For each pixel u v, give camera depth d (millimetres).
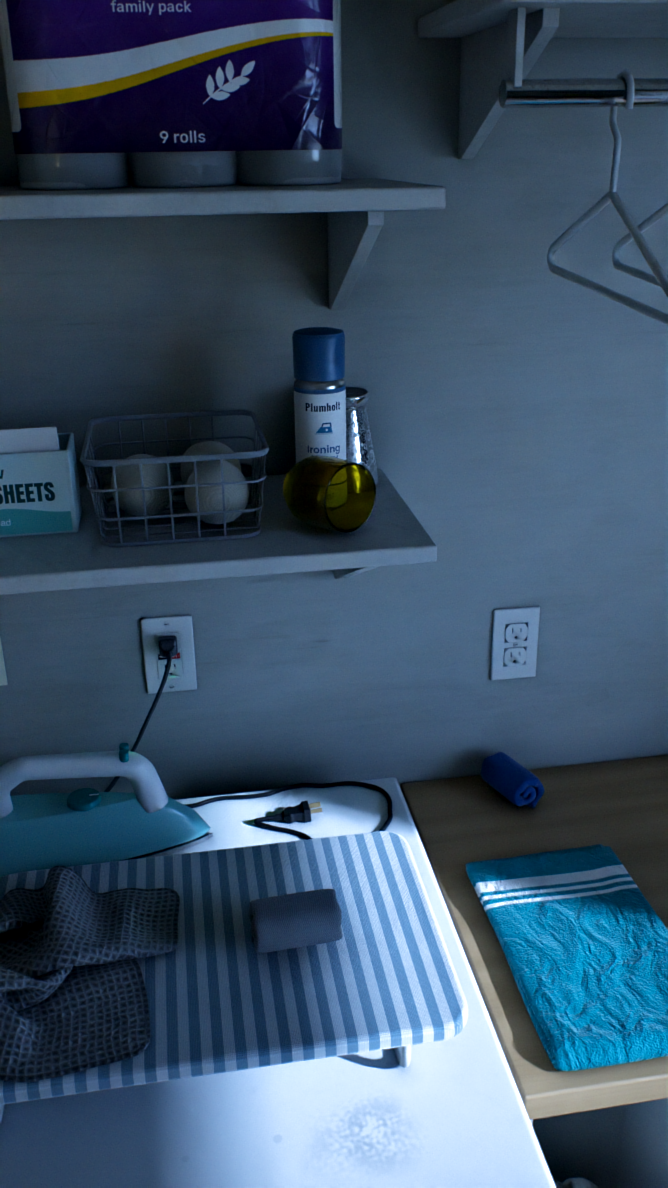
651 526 1486
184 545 1121
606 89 980
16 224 1198
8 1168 907
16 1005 962
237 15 975
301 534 1148
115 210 932
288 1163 908
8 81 991
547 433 1405
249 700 1486
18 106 990
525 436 1402
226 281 1261
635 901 1291
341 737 1535
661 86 987
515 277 1317
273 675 1477
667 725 1626
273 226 1245
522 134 1252
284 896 1029
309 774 1551
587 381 1386
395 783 1447
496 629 1502
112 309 1251
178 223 1226
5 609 1374
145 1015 957
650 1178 1718
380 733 1544
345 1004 970
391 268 1287
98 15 956
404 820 1367
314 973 1007
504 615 1496
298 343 1158
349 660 1488
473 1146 921
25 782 1477
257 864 1160
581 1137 1847
